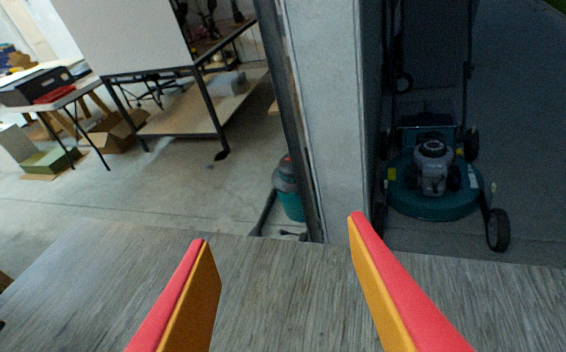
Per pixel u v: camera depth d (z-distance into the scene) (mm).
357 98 861
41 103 2344
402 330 50
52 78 2511
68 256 838
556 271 533
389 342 61
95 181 2706
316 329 543
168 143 2993
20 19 5734
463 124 1808
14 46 5824
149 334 59
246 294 628
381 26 2489
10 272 1994
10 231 2371
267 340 546
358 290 583
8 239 2292
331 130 957
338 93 868
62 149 3129
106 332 628
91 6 2035
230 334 569
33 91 2382
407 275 61
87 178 2782
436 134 1662
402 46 2543
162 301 68
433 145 1556
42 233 2259
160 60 2151
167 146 2946
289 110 1052
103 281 739
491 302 516
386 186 1498
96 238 873
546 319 479
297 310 578
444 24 2339
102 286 727
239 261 699
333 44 783
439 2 2250
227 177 2318
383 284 61
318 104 910
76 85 2597
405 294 56
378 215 1470
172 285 72
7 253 2160
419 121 1952
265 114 3040
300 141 1097
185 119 2794
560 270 533
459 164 1701
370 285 70
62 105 2347
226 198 2120
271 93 3433
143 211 2208
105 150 3061
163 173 2565
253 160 2427
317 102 907
